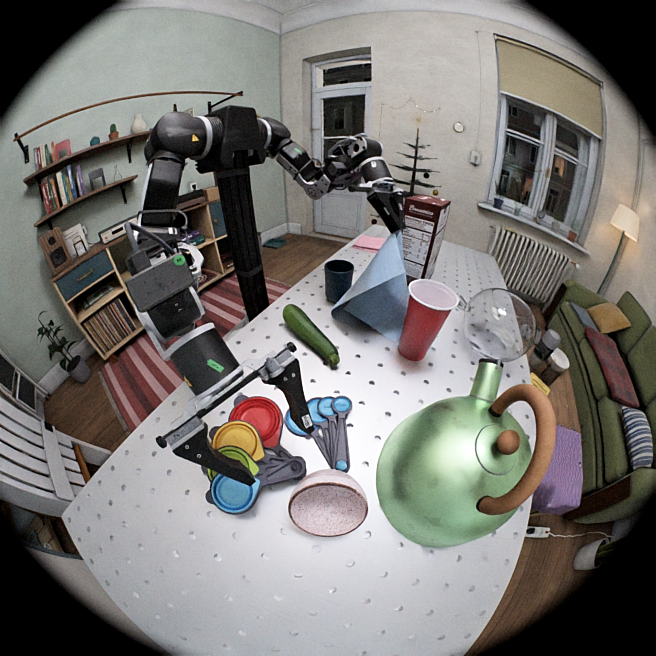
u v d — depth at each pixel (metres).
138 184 1.221
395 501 0.205
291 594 0.125
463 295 0.644
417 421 0.264
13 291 0.488
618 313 0.671
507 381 0.379
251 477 0.173
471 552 0.143
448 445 0.201
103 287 1.171
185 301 0.167
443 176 1.735
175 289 0.116
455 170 1.630
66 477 0.289
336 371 0.431
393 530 0.201
